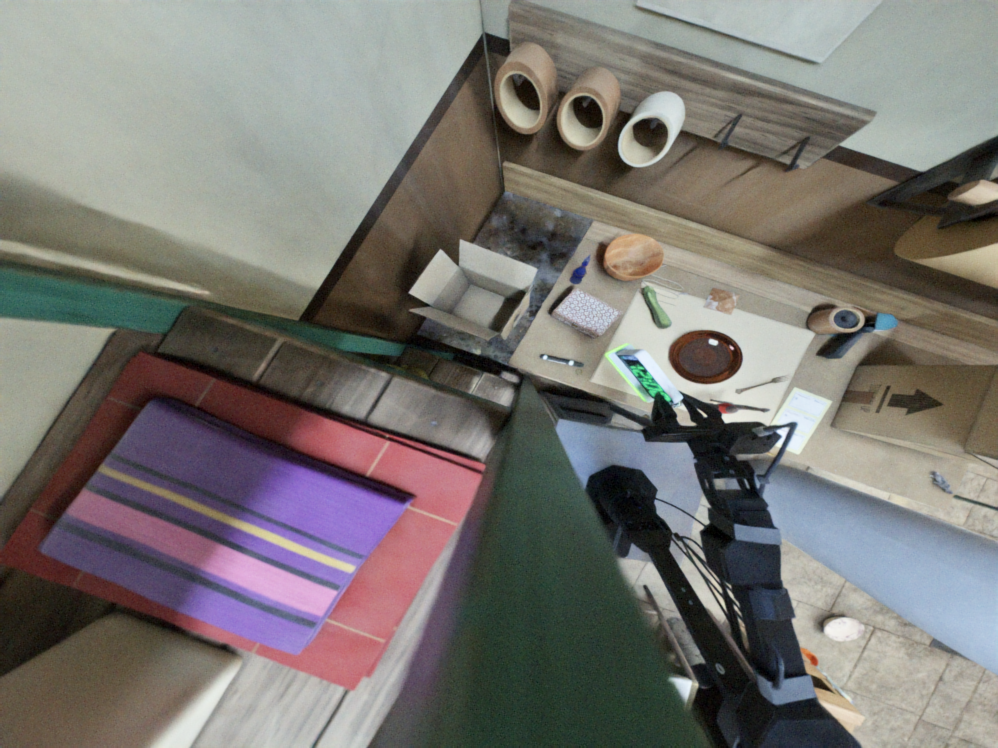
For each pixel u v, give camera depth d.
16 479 0.207
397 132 0.339
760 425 0.258
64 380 0.201
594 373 0.665
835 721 0.220
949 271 0.355
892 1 0.246
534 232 0.681
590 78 0.346
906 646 1.460
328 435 0.192
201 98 0.188
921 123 0.319
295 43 0.215
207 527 0.176
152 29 0.159
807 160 0.385
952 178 0.357
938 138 0.327
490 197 0.666
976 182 0.288
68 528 0.174
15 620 0.198
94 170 0.166
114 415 0.192
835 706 1.145
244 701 0.195
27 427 0.197
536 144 0.531
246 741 0.194
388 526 0.181
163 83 0.171
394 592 0.187
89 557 0.174
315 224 0.309
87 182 0.166
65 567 0.188
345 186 0.316
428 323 0.671
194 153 0.199
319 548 0.175
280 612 0.174
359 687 0.196
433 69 0.337
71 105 0.149
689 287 0.675
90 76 0.150
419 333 0.669
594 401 1.517
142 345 0.207
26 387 0.187
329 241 0.336
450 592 0.052
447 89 0.373
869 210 0.441
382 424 0.204
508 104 0.415
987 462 0.434
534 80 0.359
